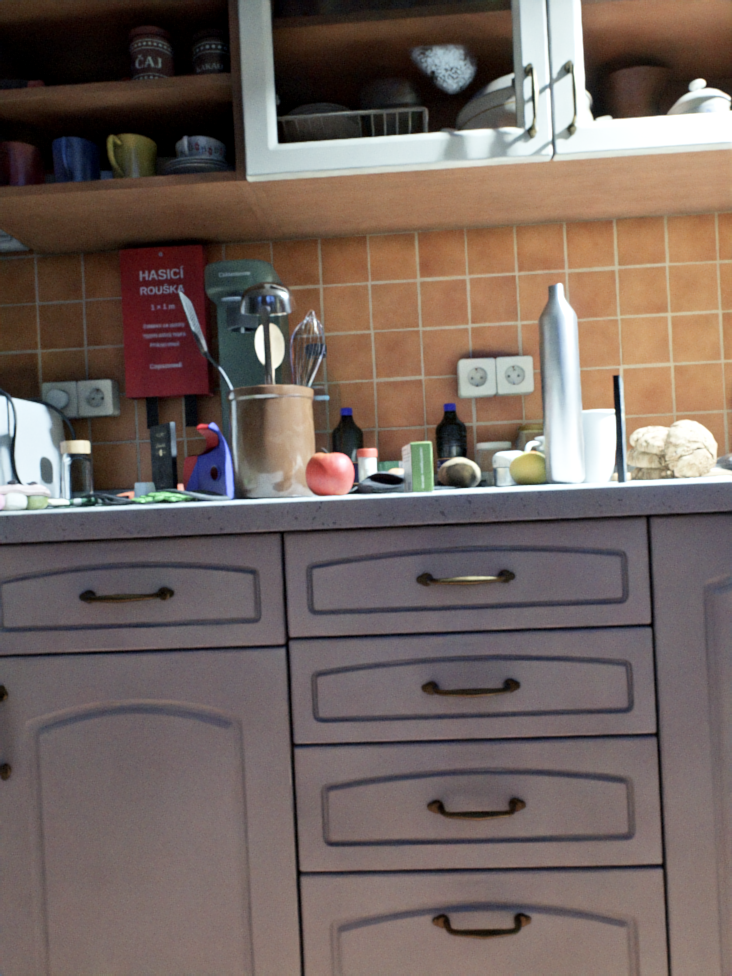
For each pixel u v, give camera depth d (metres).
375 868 0.871
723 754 0.851
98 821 0.888
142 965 0.886
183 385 1.414
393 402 1.440
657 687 0.857
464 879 0.866
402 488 0.999
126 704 0.890
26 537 0.870
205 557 0.880
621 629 0.856
